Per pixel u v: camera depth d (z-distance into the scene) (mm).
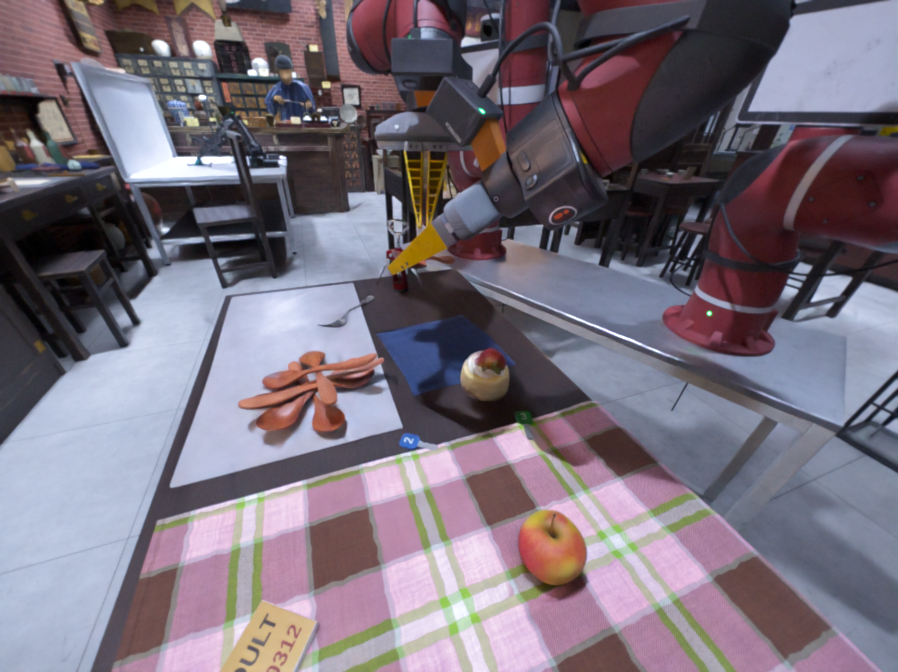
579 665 273
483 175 326
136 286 2600
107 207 2811
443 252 1168
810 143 499
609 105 242
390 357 616
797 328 785
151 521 363
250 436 459
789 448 600
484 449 449
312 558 335
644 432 1493
